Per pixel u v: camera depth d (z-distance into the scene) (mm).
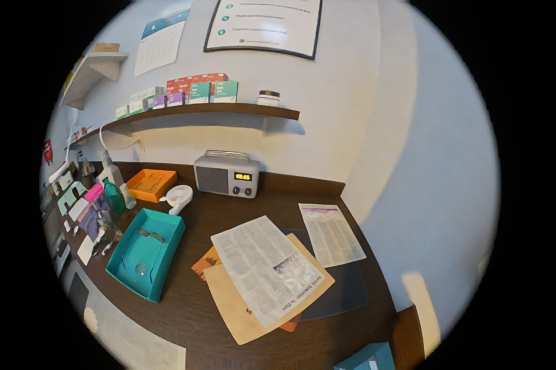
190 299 195
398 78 213
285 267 311
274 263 317
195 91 264
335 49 280
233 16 185
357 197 529
